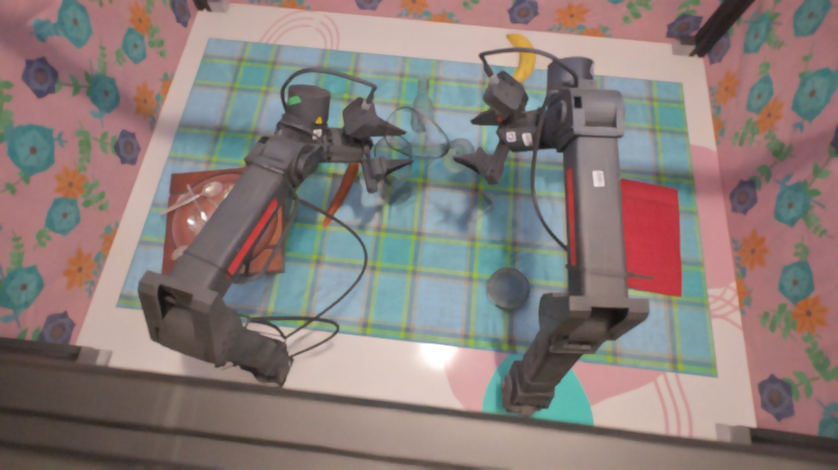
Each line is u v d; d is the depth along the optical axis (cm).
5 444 13.3
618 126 49.1
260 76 108.8
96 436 13.8
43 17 72.0
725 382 84.6
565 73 56.8
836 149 71.7
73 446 13.7
